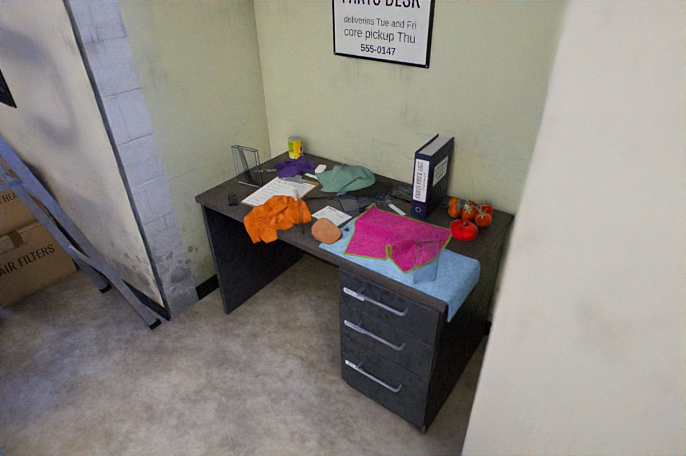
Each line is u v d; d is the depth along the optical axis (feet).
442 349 5.207
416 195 5.828
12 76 6.952
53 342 7.449
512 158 5.748
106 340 7.468
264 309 8.038
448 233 5.643
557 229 2.734
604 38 2.145
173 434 6.016
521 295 3.117
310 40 6.810
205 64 6.778
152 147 6.491
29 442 5.952
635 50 2.094
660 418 2.908
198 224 7.673
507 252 6.443
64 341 7.464
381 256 5.236
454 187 6.475
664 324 2.608
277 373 6.840
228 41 6.987
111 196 6.783
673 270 2.441
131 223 6.801
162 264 7.313
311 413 6.250
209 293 8.420
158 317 7.909
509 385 3.588
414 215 6.006
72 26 5.289
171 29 6.156
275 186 6.808
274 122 8.147
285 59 7.289
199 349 7.270
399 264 5.101
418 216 5.976
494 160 5.909
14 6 5.788
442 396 6.106
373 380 5.955
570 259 2.774
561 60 2.298
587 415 3.255
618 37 2.110
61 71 5.839
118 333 7.598
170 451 5.815
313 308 8.040
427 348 4.987
